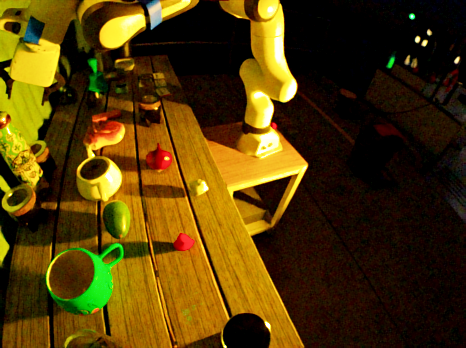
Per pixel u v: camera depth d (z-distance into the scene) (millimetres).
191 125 864
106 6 299
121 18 324
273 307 442
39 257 420
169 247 510
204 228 561
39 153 517
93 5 299
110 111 846
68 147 694
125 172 651
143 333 367
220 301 439
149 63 1296
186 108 950
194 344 369
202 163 725
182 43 2700
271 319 423
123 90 983
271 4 483
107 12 303
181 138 800
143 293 424
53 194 549
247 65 816
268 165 980
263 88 792
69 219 508
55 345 307
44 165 541
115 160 680
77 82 1040
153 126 830
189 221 569
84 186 512
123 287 424
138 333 365
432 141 2742
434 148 2729
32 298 354
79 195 565
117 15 315
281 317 427
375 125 1830
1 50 440
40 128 718
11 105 506
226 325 328
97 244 481
